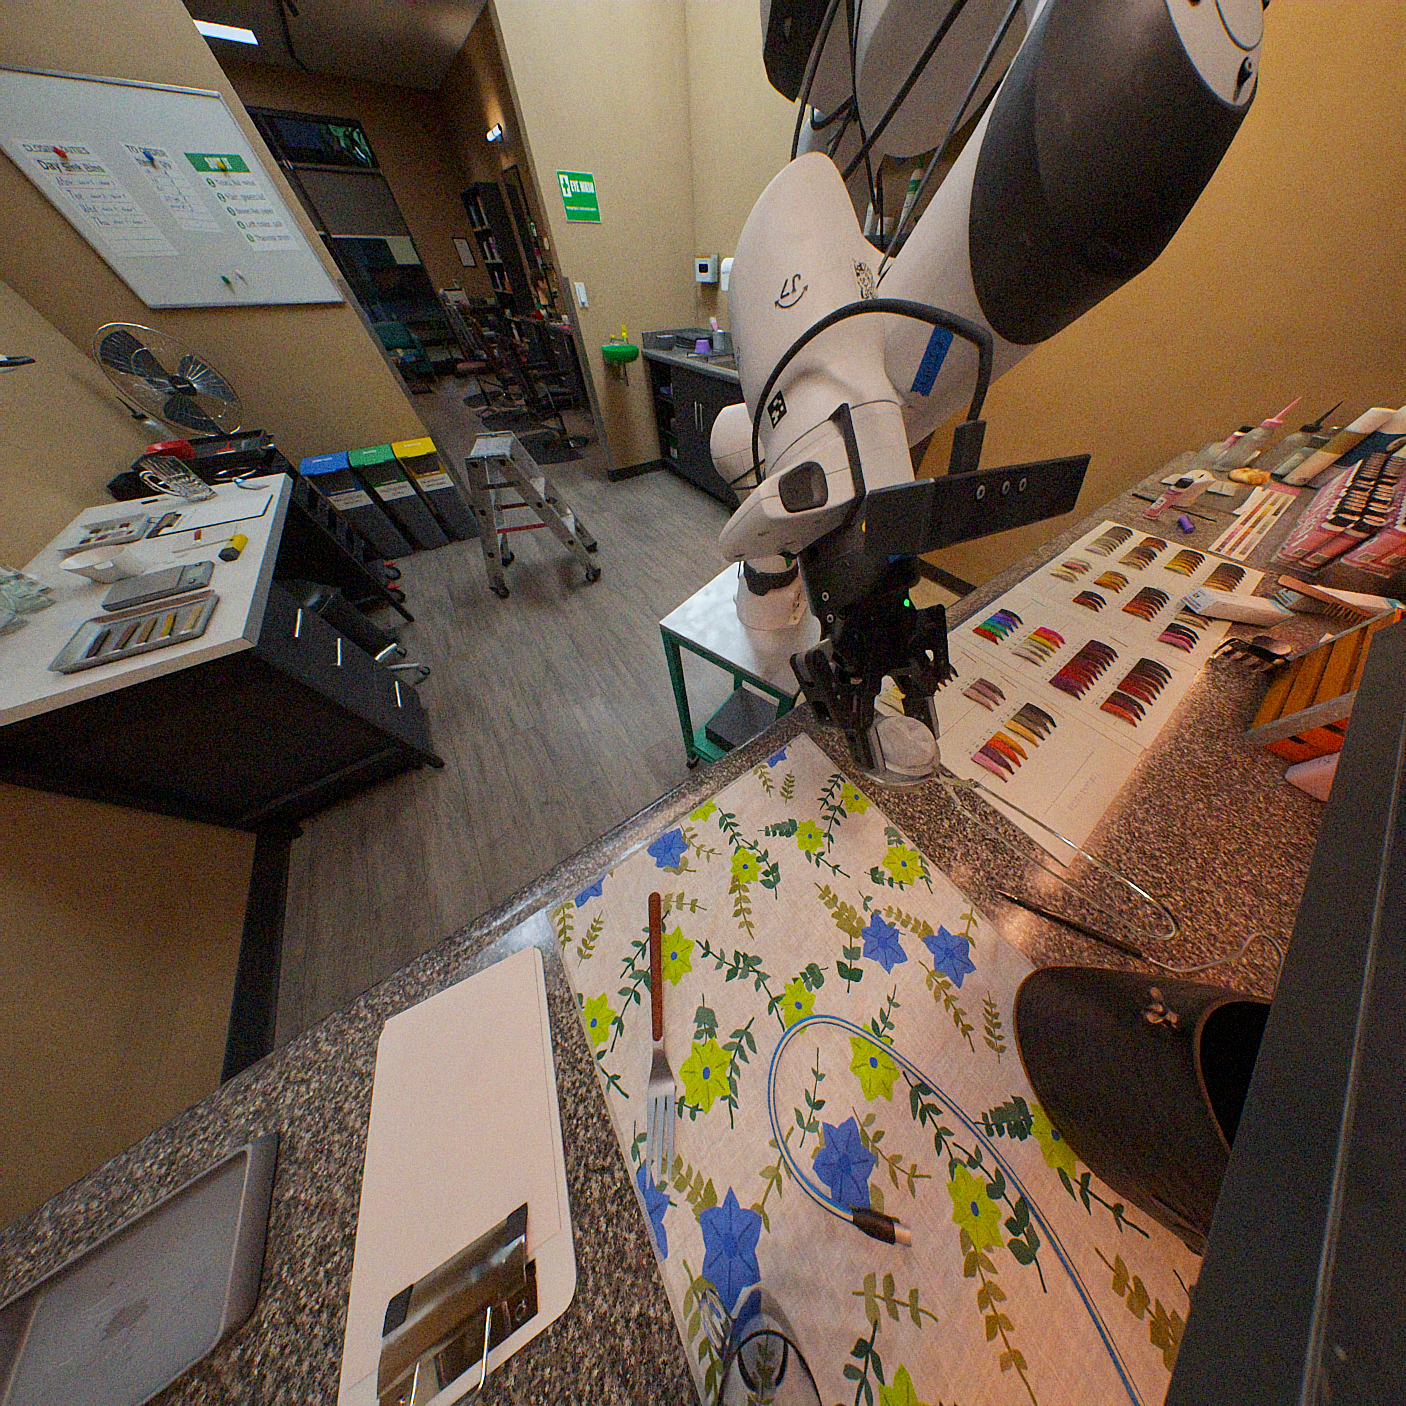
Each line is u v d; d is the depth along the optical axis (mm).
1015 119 123
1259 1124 101
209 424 1737
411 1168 262
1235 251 1040
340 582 1920
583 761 1470
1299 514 949
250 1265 234
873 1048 304
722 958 344
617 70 1911
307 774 1182
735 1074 295
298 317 1840
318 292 1821
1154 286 1172
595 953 347
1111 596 709
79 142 1335
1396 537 655
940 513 122
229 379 1842
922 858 401
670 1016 317
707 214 2373
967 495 125
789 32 278
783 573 653
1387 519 718
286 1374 216
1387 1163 87
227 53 3925
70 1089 657
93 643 791
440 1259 238
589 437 4212
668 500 3088
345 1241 245
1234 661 600
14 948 680
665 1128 276
